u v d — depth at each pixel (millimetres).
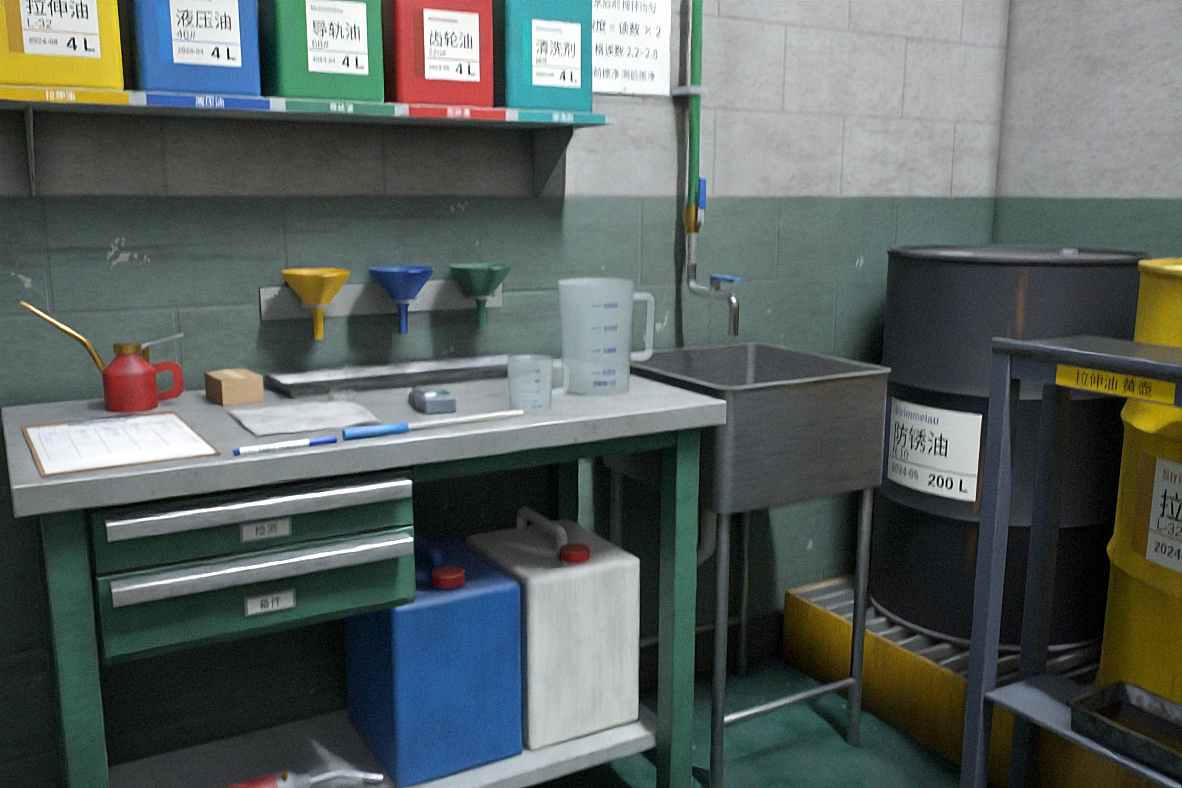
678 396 1875
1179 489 1866
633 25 2262
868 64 2621
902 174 2743
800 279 2626
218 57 1712
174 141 1845
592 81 2235
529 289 2247
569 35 2023
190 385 1928
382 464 1526
